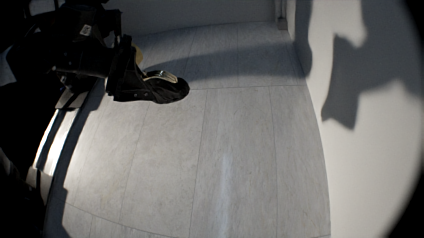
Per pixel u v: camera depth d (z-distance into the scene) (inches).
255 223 13.19
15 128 72.53
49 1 15.25
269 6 28.58
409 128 4.74
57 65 9.88
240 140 18.18
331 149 13.82
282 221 12.82
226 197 15.02
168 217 14.50
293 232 12.01
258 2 28.30
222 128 19.34
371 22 6.91
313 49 17.47
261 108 20.02
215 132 19.19
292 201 13.69
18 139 65.85
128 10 30.60
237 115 20.00
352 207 8.81
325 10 12.71
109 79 12.11
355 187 9.01
